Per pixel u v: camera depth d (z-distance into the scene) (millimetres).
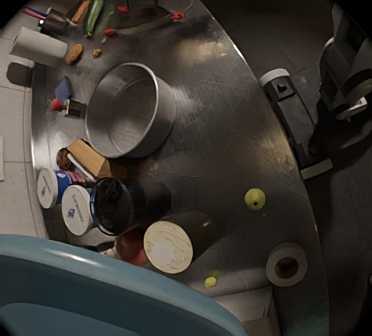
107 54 489
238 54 336
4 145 475
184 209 388
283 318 296
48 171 424
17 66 553
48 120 621
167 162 403
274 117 314
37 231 505
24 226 470
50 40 526
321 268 274
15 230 437
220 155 357
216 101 358
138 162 433
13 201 462
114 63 474
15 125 527
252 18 1133
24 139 553
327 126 845
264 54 1124
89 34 520
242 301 300
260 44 1129
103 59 495
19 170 511
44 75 653
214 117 361
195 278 378
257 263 327
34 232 494
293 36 1018
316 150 814
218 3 1238
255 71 1160
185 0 382
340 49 362
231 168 349
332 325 874
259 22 1114
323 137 858
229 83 347
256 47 1144
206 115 367
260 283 322
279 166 313
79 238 533
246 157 337
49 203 424
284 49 1059
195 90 376
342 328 825
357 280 841
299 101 888
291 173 304
